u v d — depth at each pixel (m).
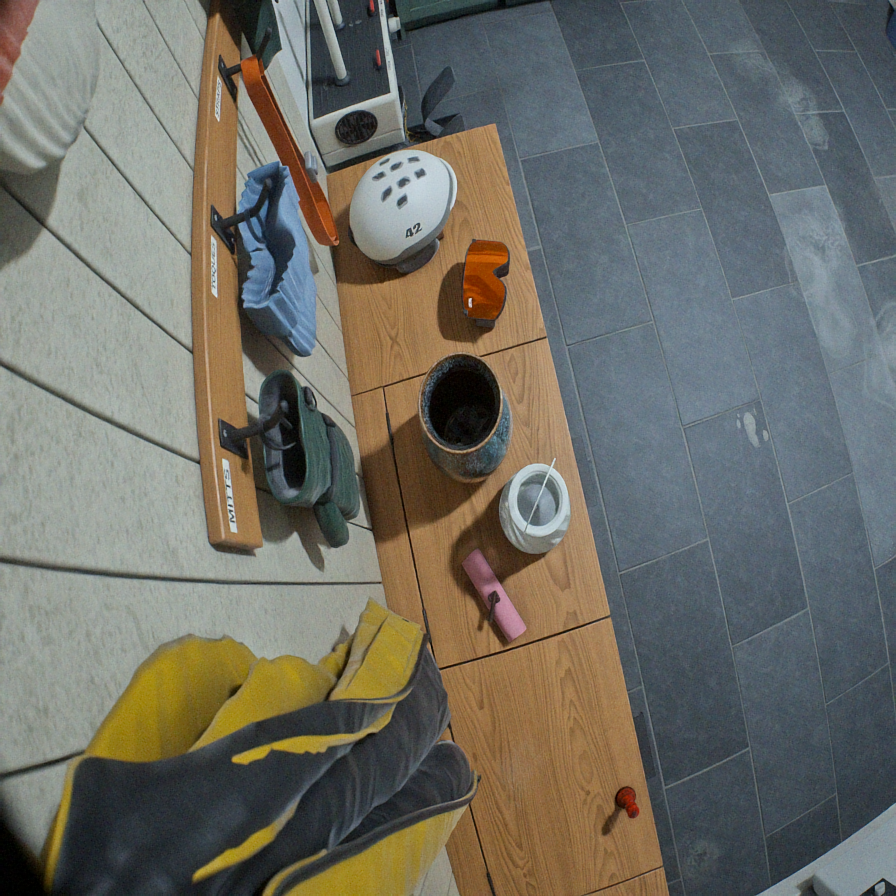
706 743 1.560
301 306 0.695
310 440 0.596
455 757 0.628
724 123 2.025
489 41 2.078
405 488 1.210
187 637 0.358
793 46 2.152
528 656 1.143
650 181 1.951
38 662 0.202
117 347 0.359
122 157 0.383
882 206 1.985
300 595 0.674
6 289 0.224
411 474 1.216
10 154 0.172
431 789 0.522
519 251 1.330
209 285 0.527
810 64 2.134
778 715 1.576
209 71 0.576
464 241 1.333
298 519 0.736
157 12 0.447
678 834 1.494
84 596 0.264
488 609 1.162
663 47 2.099
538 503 1.109
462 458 1.013
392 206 1.151
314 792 0.297
